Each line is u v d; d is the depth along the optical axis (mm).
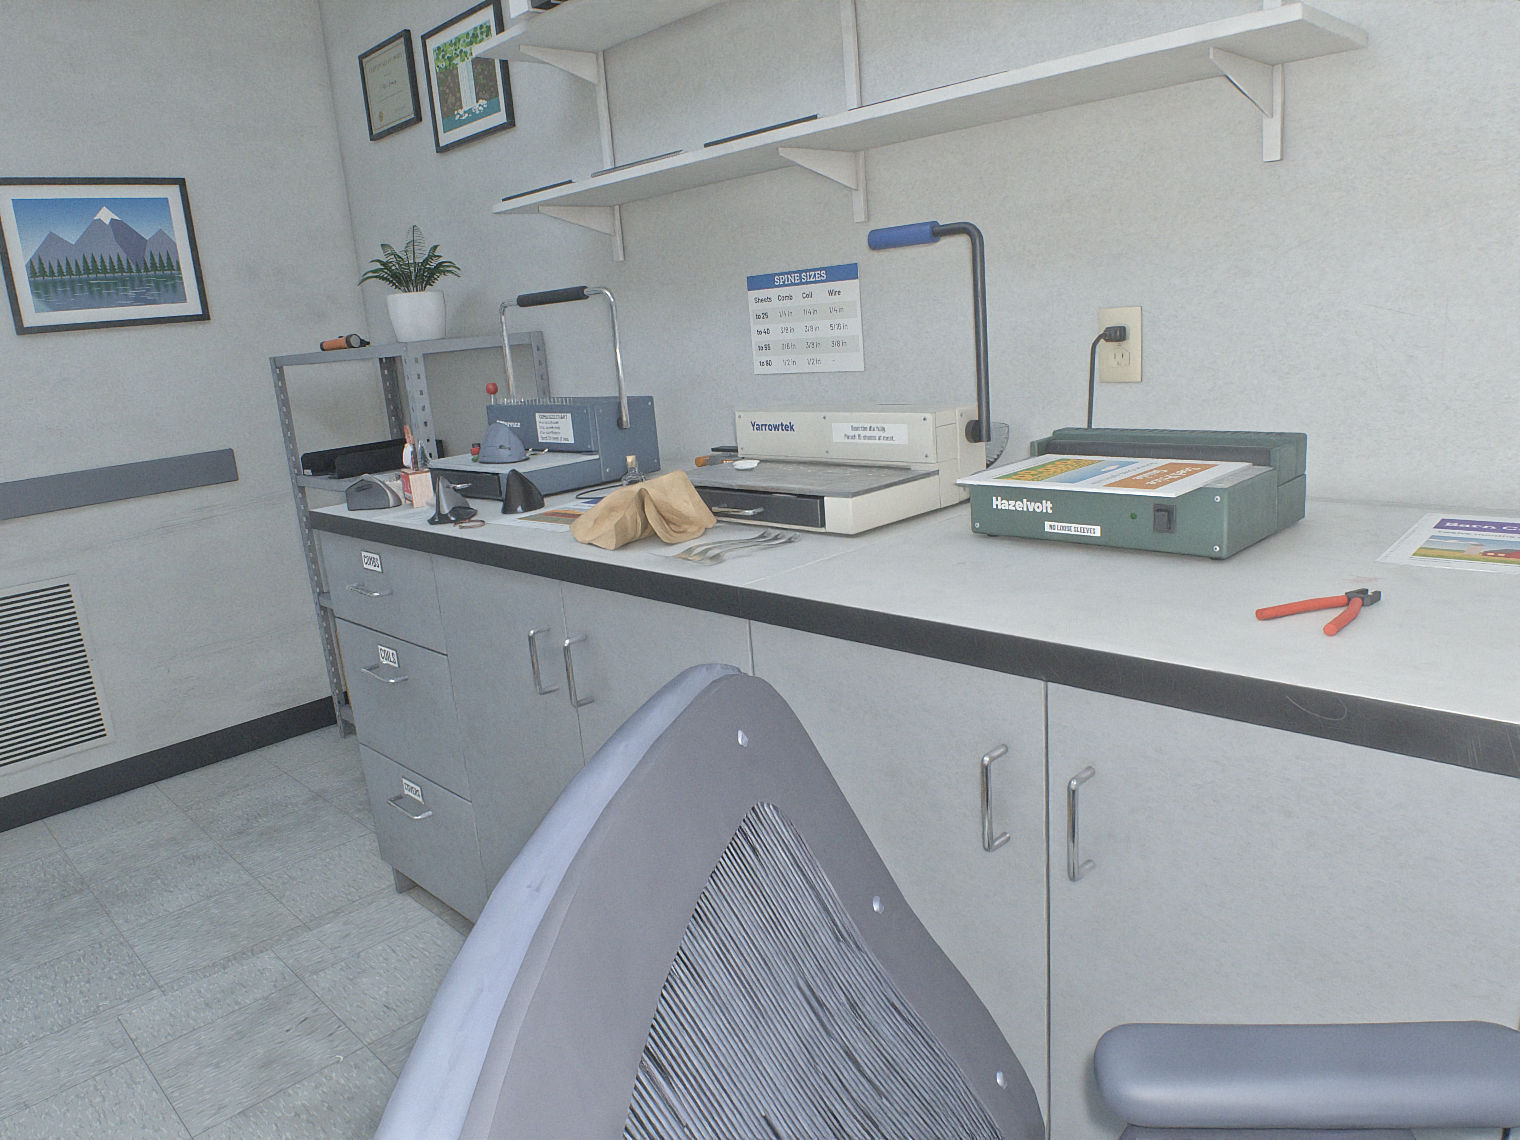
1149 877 941
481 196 2785
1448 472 1336
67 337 2841
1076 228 1626
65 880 2555
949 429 1564
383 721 2153
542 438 2219
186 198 2992
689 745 461
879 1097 479
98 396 2913
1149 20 1472
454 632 1823
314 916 2310
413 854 2206
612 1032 321
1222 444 1329
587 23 2069
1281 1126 611
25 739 2879
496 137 2676
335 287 3349
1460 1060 610
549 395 2755
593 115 2384
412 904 2331
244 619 3272
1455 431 1320
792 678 1224
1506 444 1282
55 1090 1785
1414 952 786
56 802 2948
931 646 1048
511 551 1595
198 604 3170
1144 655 892
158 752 3131
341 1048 1856
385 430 3513
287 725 3402
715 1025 390
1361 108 1310
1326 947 836
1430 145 1266
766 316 2139
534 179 2600
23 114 2700
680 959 390
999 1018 1112
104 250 2868
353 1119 1677
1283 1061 626
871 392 1994
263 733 3350
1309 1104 604
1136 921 962
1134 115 1520
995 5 1633
